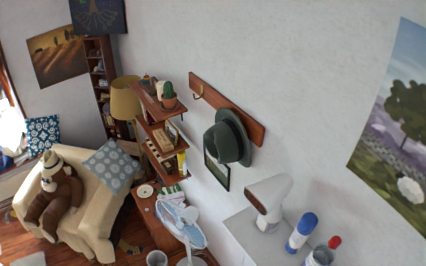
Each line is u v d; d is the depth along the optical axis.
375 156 0.485
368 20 0.396
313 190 0.743
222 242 1.742
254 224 0.920
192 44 1.083
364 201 0.569
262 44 0.711
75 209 2.057
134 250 2.274
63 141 2.762
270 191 0.702
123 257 2.217
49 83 2.239
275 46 0.668
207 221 1.864
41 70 2.103
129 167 2.252
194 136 1.460
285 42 0.630
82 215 2.060
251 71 0.807
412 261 0.442
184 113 1.469
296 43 0.598
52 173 1.934
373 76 0.443
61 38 2.049
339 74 0.522
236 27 0.780
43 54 2.023
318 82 0.588
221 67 0.954
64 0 1.854
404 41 0.330
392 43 0.370
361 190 0.570
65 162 2.307
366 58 0.441
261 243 0.857
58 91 2.386
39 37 1.894
